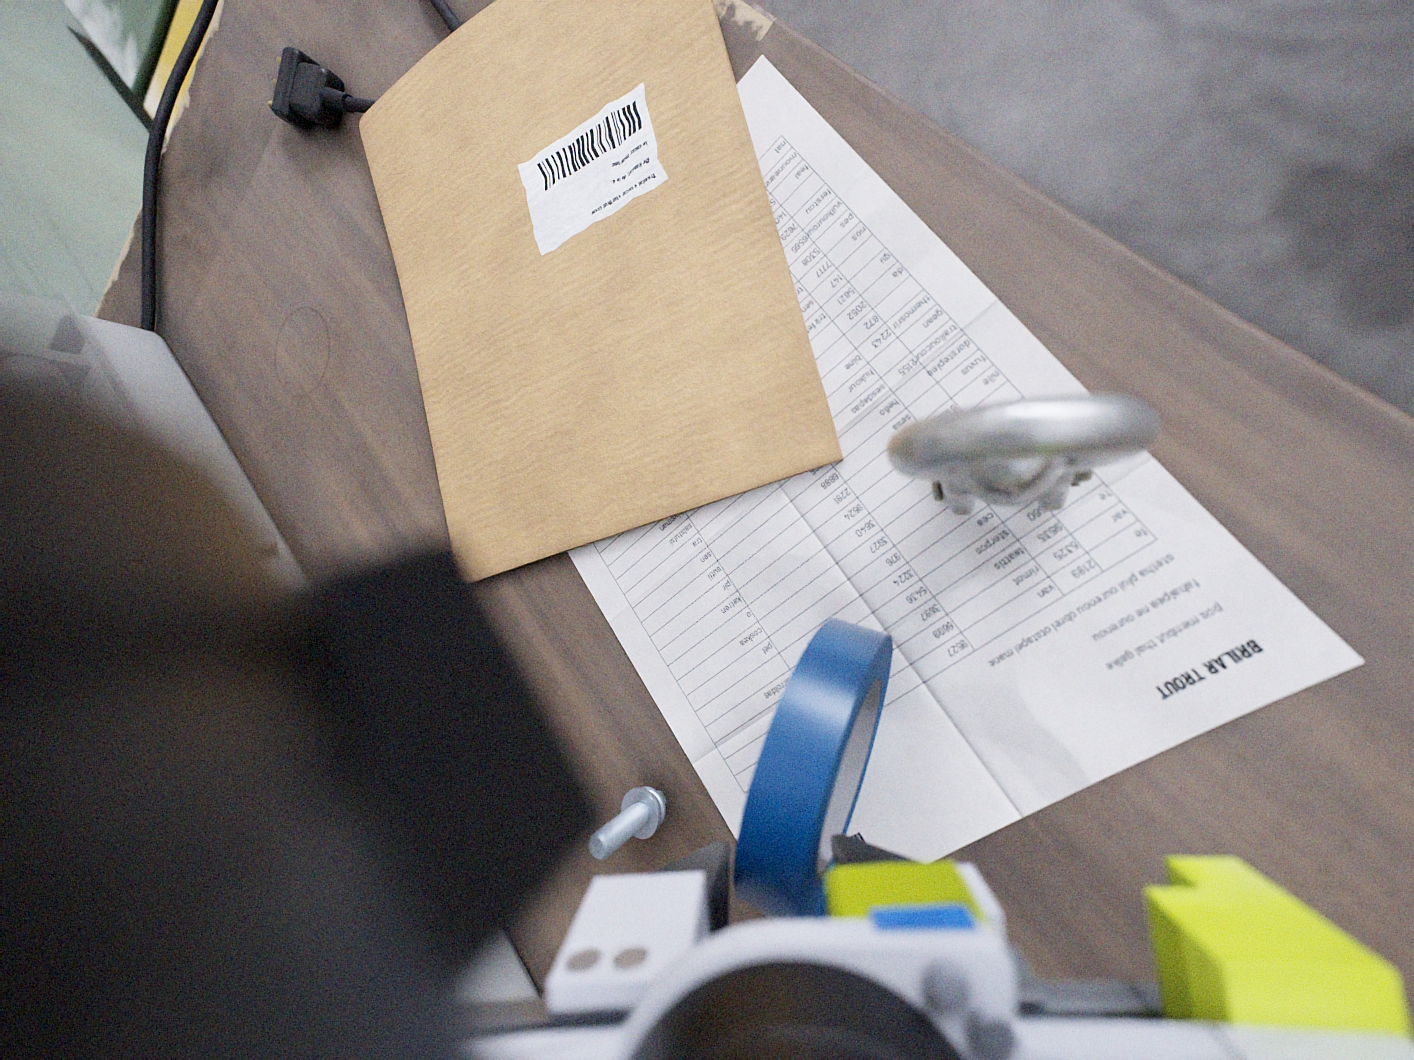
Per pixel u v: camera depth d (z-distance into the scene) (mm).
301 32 390
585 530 281
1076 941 198
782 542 243
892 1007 78
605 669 281
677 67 264
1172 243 926
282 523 395
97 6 1151
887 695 224
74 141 969
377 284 357
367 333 361
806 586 239
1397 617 168
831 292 236
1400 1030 83
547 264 294
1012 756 206
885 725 224
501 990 281
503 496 304
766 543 246
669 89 266
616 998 94
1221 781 183
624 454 272
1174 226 926
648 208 269
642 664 271
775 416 241
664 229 265
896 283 225
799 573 240
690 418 258
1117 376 195
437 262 327
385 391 353
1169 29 937
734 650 252
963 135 1058
